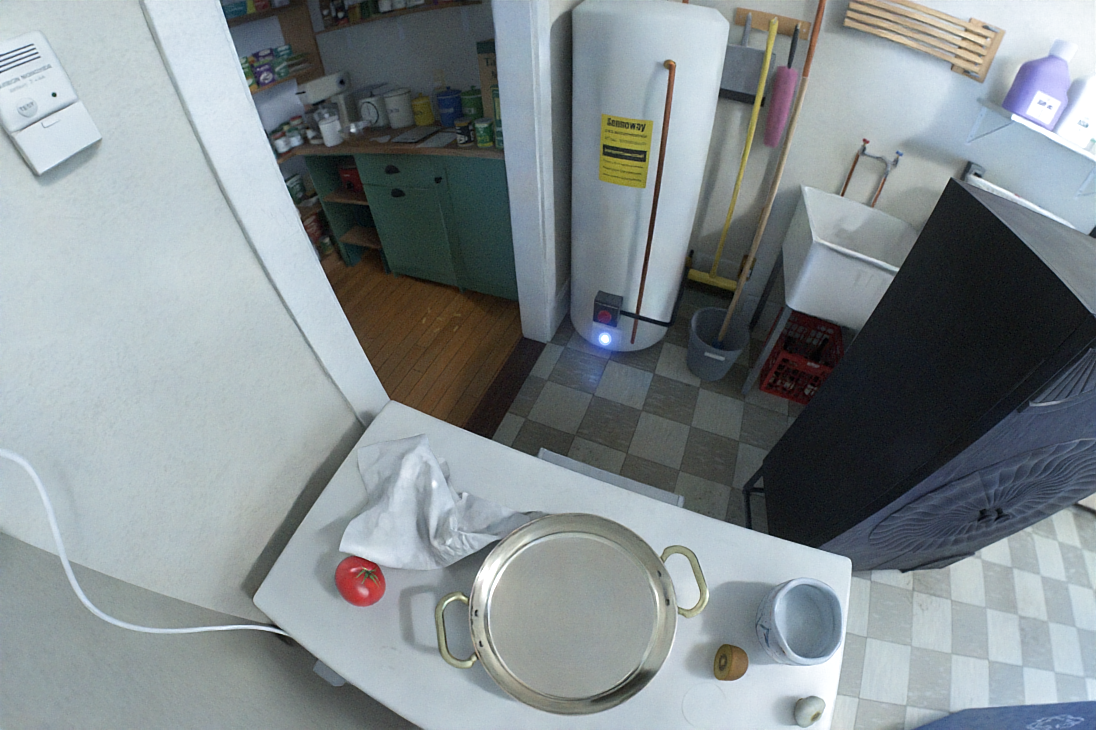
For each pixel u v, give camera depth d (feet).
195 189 1.231
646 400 5.831
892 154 3.760
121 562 1.189
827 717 1.259
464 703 1.436
